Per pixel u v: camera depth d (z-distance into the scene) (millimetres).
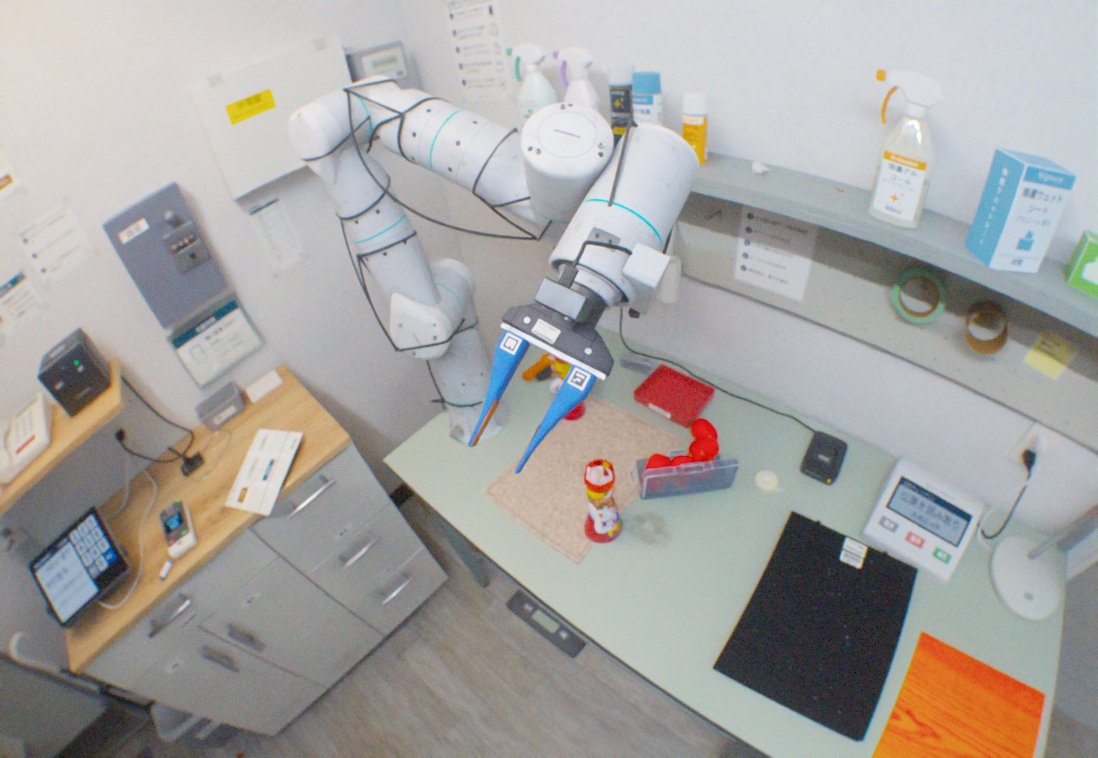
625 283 432
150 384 980
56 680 836
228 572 878
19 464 578
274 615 1027
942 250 466
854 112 591
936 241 502
